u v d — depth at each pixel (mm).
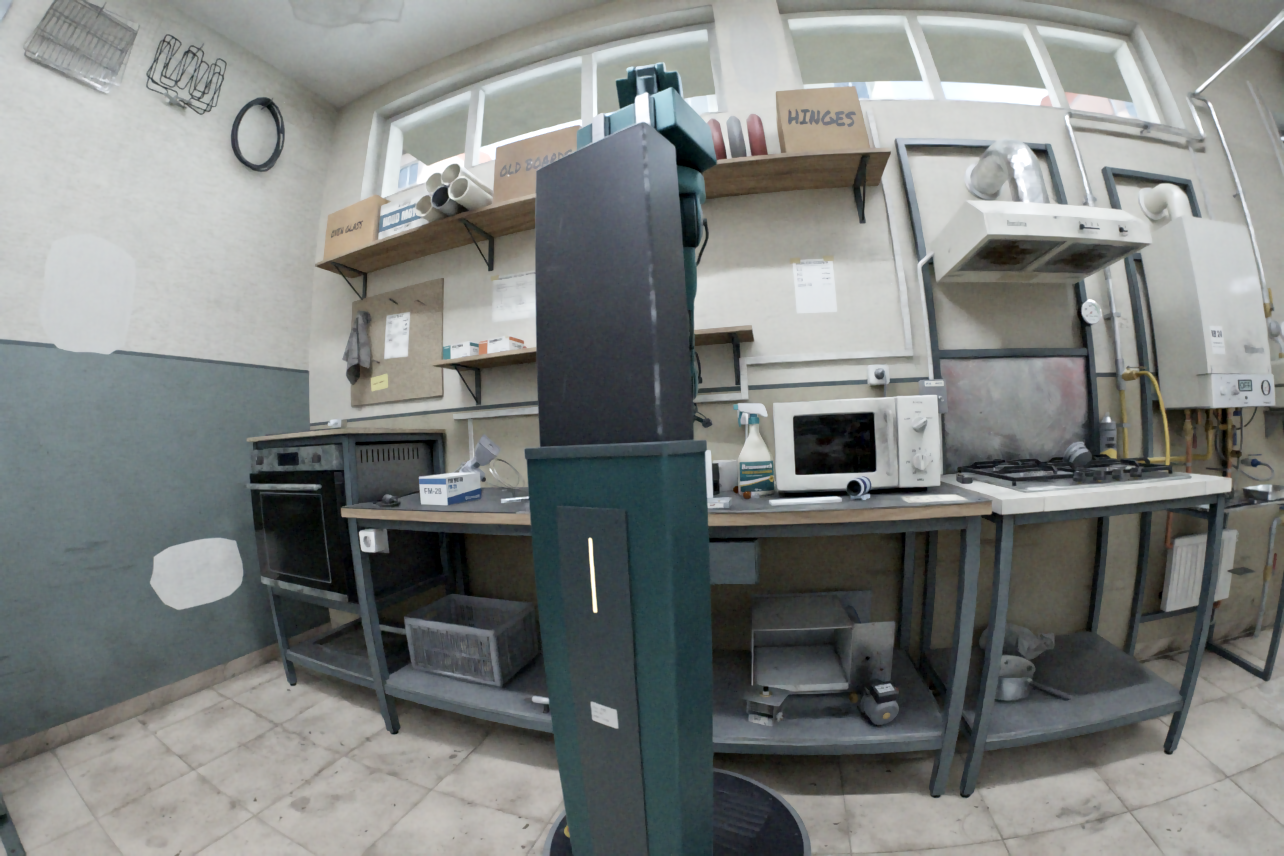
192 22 1205
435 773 1263
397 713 1606
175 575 1478
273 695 1584
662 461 551
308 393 2311
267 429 2042
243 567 1838
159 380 1458
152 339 1413
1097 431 1368
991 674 966
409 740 1432
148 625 1309
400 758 1318
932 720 1084
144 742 1019
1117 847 598
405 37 1860
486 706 1354
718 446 1778
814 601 1558
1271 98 911
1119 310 1355
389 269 2153
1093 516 900
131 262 1270
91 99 891
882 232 1601
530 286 1950
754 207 1717
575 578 629
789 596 1636
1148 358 1325
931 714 1113
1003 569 963
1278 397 1040
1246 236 902
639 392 582
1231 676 953
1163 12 1081
